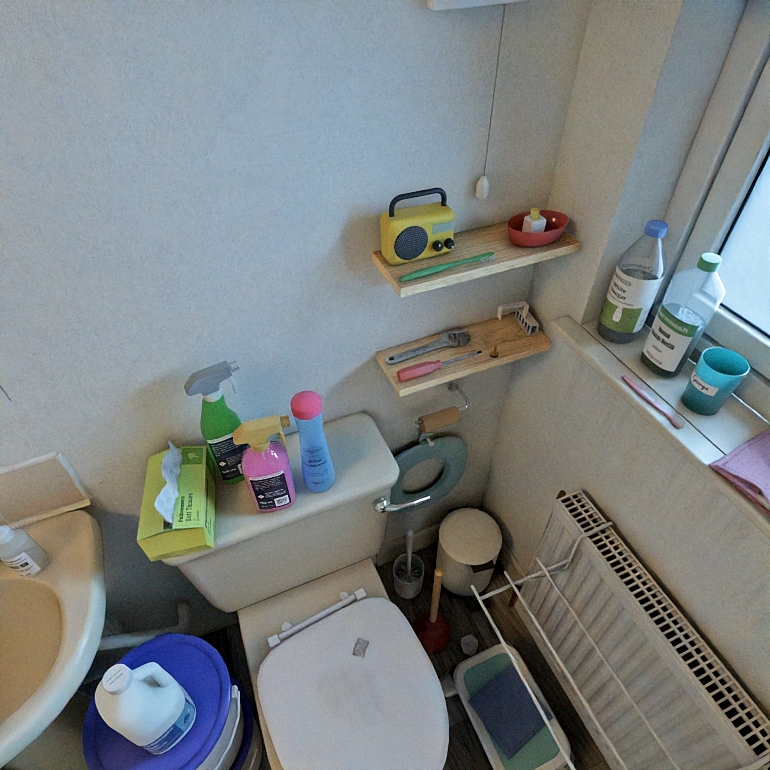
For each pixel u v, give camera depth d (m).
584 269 1.027
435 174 0.926
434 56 0.793
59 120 0.663
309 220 0.889
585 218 0.985
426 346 1.150
